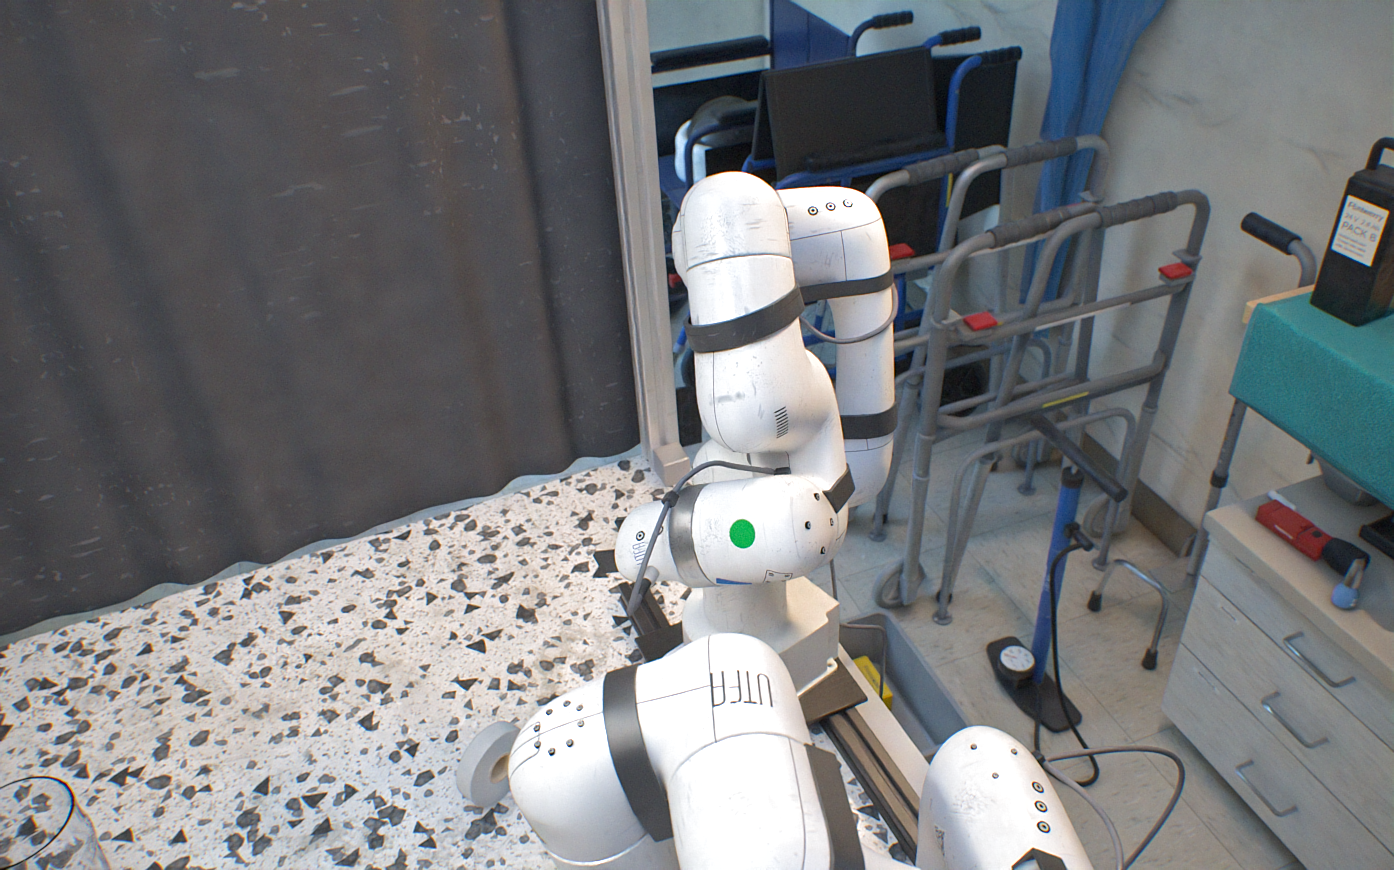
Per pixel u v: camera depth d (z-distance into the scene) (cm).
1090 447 264.7
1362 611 155.2
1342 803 165.2
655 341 134.8
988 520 256.4
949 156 206.8
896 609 234.7
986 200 263.7
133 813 105.2
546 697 114.8
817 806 53.6
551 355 135.5
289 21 103.7
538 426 140.0
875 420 93.0
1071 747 205.0
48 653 122.2
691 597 109.8
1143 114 220.4
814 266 88.4
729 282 78.1
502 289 128.4
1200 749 193.8
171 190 107.1
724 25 377.1
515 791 59.9
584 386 140.6
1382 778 156.3
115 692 117.4
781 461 85.9
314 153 110.8
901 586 227.9
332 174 112.9
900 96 236.7
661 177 293.6
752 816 52.0
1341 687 159.2
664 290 130.4
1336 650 158.4
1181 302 207.7
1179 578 215.5
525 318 130.9
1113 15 212.8
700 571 80.8
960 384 279.8
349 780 107.4
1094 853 187.6
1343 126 178.5
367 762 109.0
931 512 259.4
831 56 269.0
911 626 230.7
